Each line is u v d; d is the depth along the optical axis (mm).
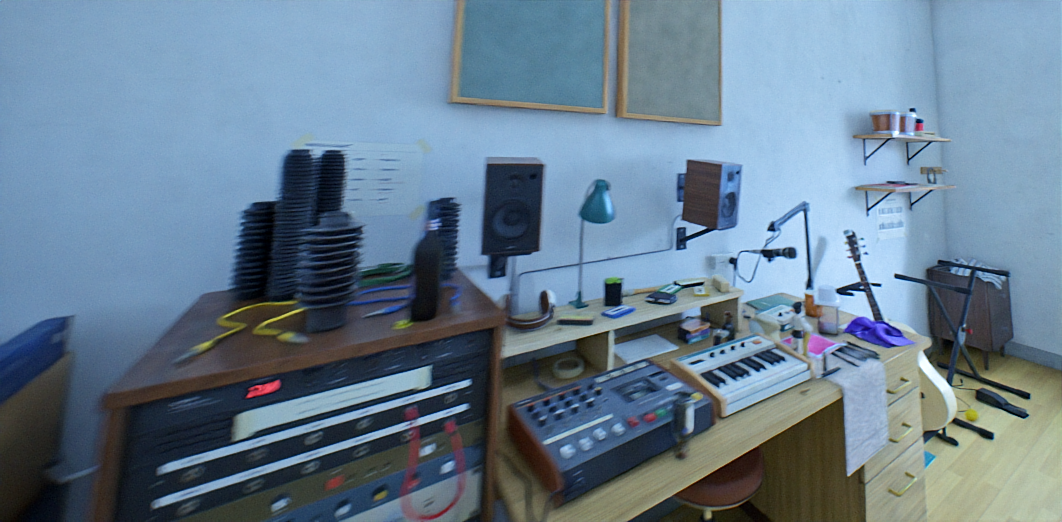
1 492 719
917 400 1620
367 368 770
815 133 2617
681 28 1953
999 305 3070
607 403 1093
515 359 1454
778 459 1630
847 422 1301
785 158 2421
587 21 1667
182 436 635
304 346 740
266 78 1143
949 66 3706
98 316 942
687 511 1751
